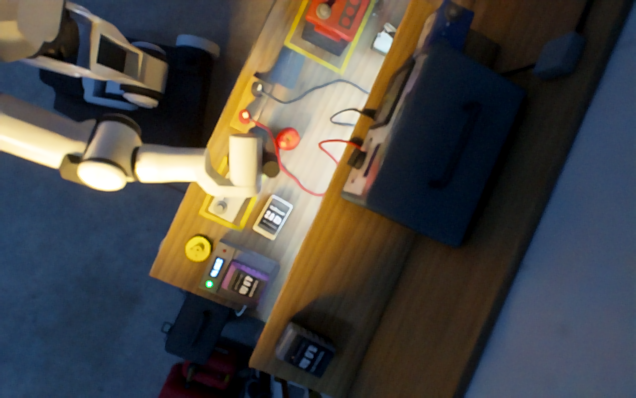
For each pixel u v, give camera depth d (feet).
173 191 6.122
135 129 2.373
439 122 1.999
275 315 2.588
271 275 3.299
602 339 1.290
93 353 6.041
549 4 2.378
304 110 3.443
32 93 5.740
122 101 4.924
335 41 3.154
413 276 2.531
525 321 1.617
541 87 2.093
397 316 2.505
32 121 2.045
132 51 3.770
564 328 1.437
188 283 3.350
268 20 3.358
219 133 3.335
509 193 1.966
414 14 2.648
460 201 2.038
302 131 3.449
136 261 6.081
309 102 3.447
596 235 1.476
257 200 3.413
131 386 6.154
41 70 4.705
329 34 2.975
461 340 1.837
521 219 1.803
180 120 5.492
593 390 1.249
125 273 6.063
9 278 5.803
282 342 2.454
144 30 5.947
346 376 2.687
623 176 1.475
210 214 3.354
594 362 1.283
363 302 2.683
